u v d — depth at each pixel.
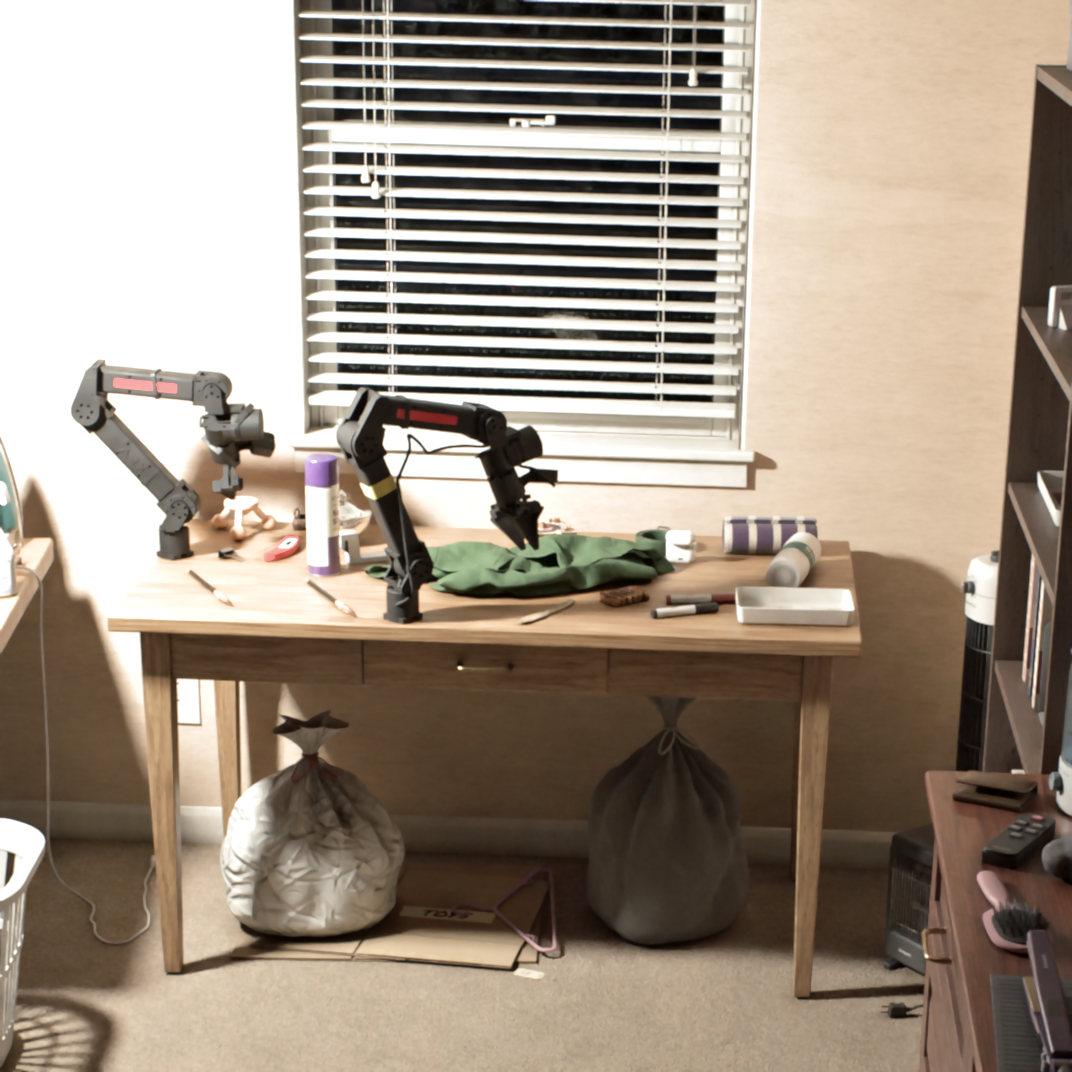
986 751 4.422
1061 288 3.933
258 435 4.758
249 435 4.758
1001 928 2.976
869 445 5.067
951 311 4.965
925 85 4.814
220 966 4.830
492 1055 4.500
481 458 4.485
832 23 4.780
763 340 5.001
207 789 5.392
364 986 4.761
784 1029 4.630
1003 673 4.288
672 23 4.818
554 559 4.799
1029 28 4.769
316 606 4.567
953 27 4.774
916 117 4.836
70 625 5.272
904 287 4.952
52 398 5.101
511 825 5.382
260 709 5.322
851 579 4.828
